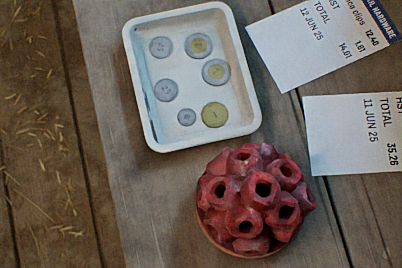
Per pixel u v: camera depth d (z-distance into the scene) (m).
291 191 0.532
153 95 0.608
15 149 1.388
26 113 1.414
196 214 0.577
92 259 1.316
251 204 0.504
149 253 0.566
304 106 0.609
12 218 1.352
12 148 1.389
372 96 0.613
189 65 0.618
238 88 0.609
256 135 0.601
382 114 0.607
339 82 0.618
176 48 0.624
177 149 0.576
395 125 0.604
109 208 1.350
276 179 0.520
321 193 0.584
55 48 1.464
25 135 1.398
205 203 0.538
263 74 0.620
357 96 0.613
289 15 0.639
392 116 0.607
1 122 1.407
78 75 1.444
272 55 0.626
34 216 1.343
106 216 1.345
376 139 0.600
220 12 0.624
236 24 0.637
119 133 0.600
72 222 1.340
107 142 0.597
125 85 0.615
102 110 0.607
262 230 0.532
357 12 0.641
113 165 0.590
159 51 0.620
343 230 0.574
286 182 0.521
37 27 1.480
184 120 0.599
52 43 1.468
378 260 0.565
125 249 0.567
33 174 1.371
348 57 0.626
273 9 0.643
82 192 1.360
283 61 0.624
